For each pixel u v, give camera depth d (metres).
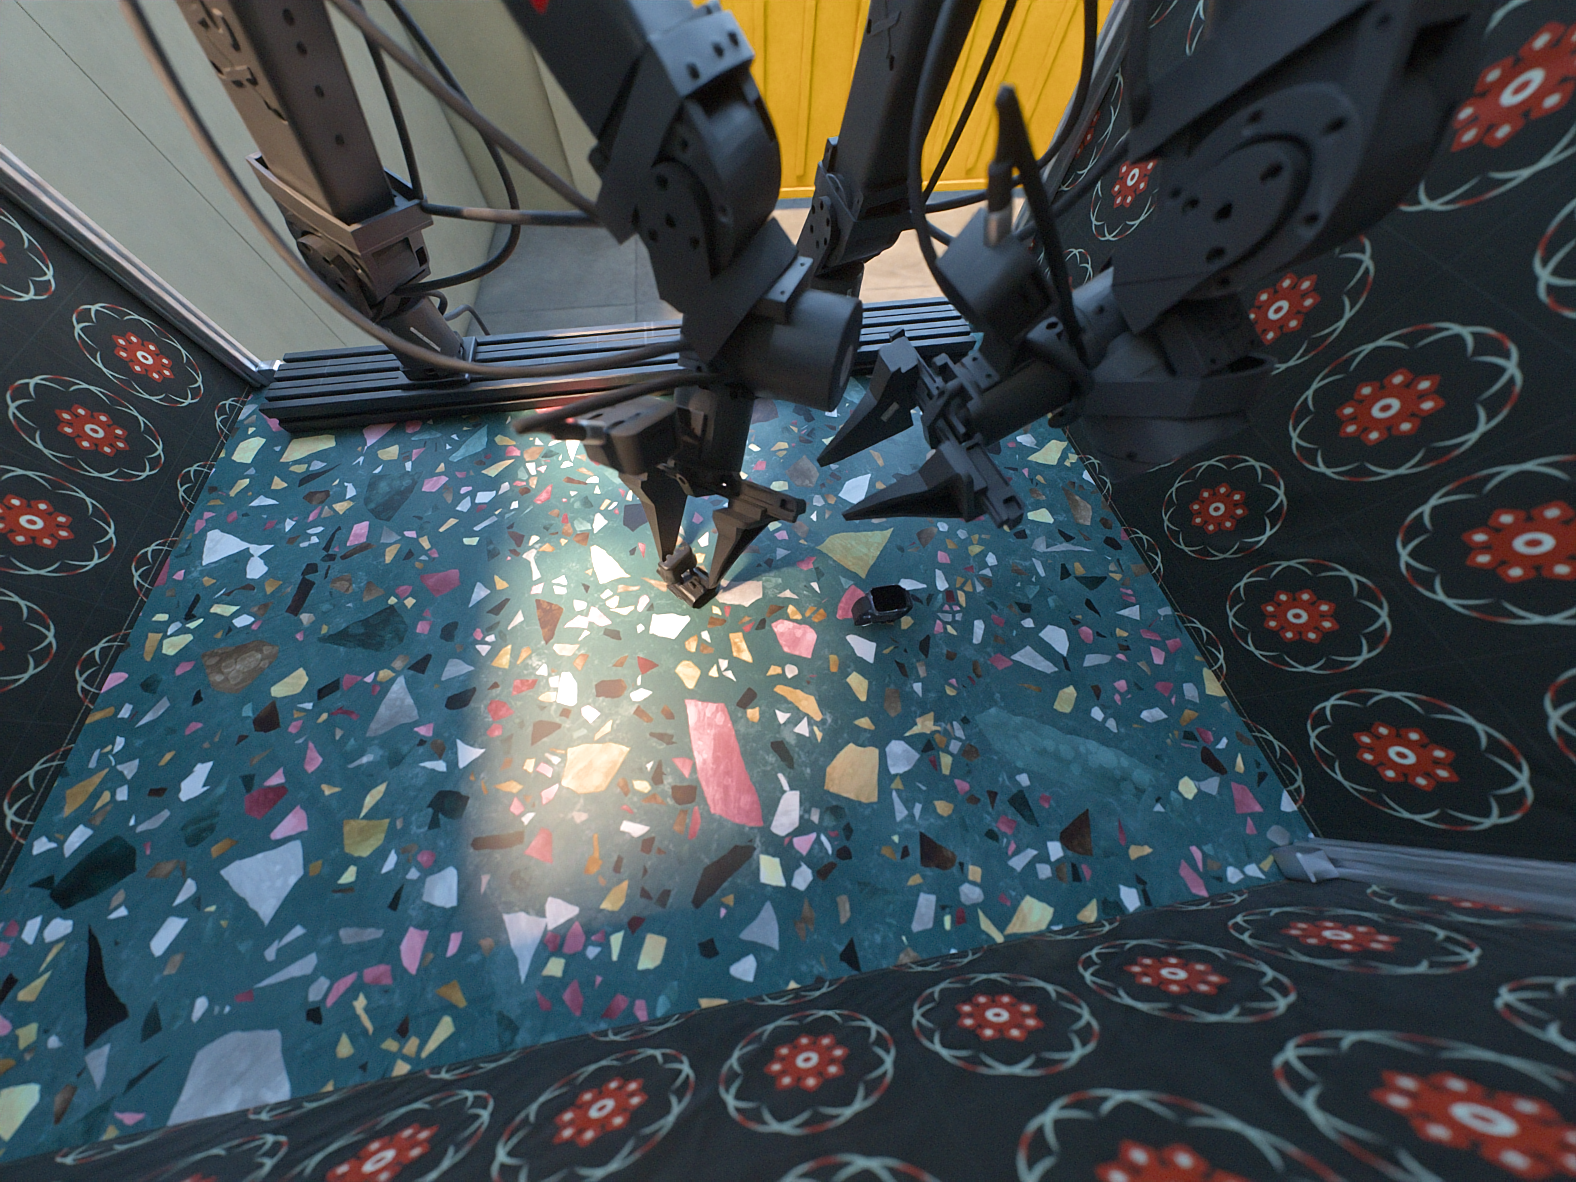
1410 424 0.224
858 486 0.412
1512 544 0.200
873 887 0.273
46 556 0.302
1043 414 0.249
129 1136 0.220
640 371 0.433
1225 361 0.196
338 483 0.404
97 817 0.283
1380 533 0.240
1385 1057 0.137
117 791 0.290
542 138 1.930
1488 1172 0.102
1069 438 0.439
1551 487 0.189
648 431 0.222
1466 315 0.203
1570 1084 0.119
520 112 1.850
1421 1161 0.107
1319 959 0.192
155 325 0.382
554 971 0.252
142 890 0.266
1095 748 0.311
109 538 0.334
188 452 0.392
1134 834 0.288
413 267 0.346
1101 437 0.239
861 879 0.274
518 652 0.336
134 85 0.805
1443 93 0.140
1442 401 0.213
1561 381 0.183
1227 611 0.320
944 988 0.222
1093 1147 0.125
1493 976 0.163
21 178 0.304
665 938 0.260
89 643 0.316
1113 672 0.336
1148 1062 0.152
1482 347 0.200
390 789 0.293
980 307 0.179
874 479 0.416
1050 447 0.437
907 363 0.267
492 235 2.124
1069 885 0.275
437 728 0.310
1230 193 0.155
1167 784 0.301
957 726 0.316
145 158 0.808
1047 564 0.377
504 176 0.289
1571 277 0.178
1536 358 0.188
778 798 0.294
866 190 0.313
